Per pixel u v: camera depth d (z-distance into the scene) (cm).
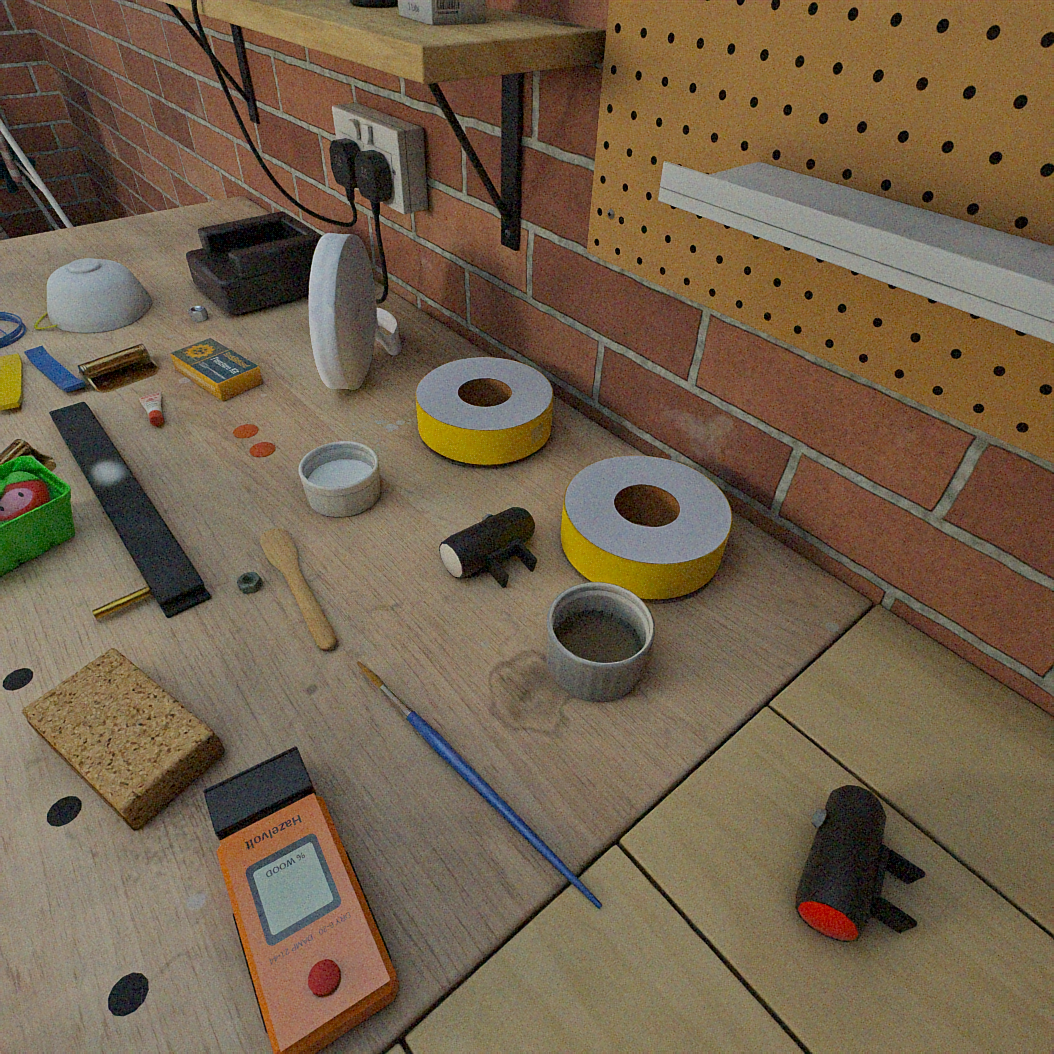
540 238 68.6
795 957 36.5
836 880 36.2
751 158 45.9
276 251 87.2
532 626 52.6
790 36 41.0
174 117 136.0
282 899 35.5
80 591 53.8
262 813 39.1
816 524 57.1
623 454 69.4
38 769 43.0
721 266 51.2
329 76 86.1
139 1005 34.1
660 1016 34.4
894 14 36.6
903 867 38.7
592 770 44.0
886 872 39.9
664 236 54.0
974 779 44.4
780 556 59.1
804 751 45.5
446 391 68.6
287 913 35.0
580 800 42.5
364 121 77.7
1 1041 32.9
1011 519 44.9
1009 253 34.4
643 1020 34.3
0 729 44.9
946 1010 35.0
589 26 53.6
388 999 33.6
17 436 68.5
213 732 42.3
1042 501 43.0
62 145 212.1
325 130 92.5
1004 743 46.4
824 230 34.4
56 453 66.7
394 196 79.4
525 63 49.9
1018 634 47.8
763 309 50.0
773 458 57.7
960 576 49.3
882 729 46.9
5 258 100.5
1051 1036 34.3
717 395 59.5
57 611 52.3
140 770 40.1
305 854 37.2
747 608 54.6
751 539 60.6
